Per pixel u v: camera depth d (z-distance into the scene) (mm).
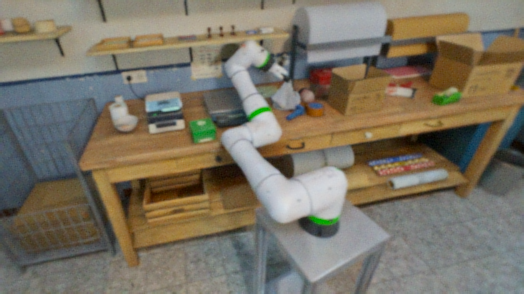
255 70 1944
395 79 1939
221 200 1954
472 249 1724
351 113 1511
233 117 1473
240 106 1537
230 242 1856
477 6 2037
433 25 1790
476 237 1796
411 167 2106
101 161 1265
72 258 1810
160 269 1712
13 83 1673
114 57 1705
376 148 2397
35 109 1778
